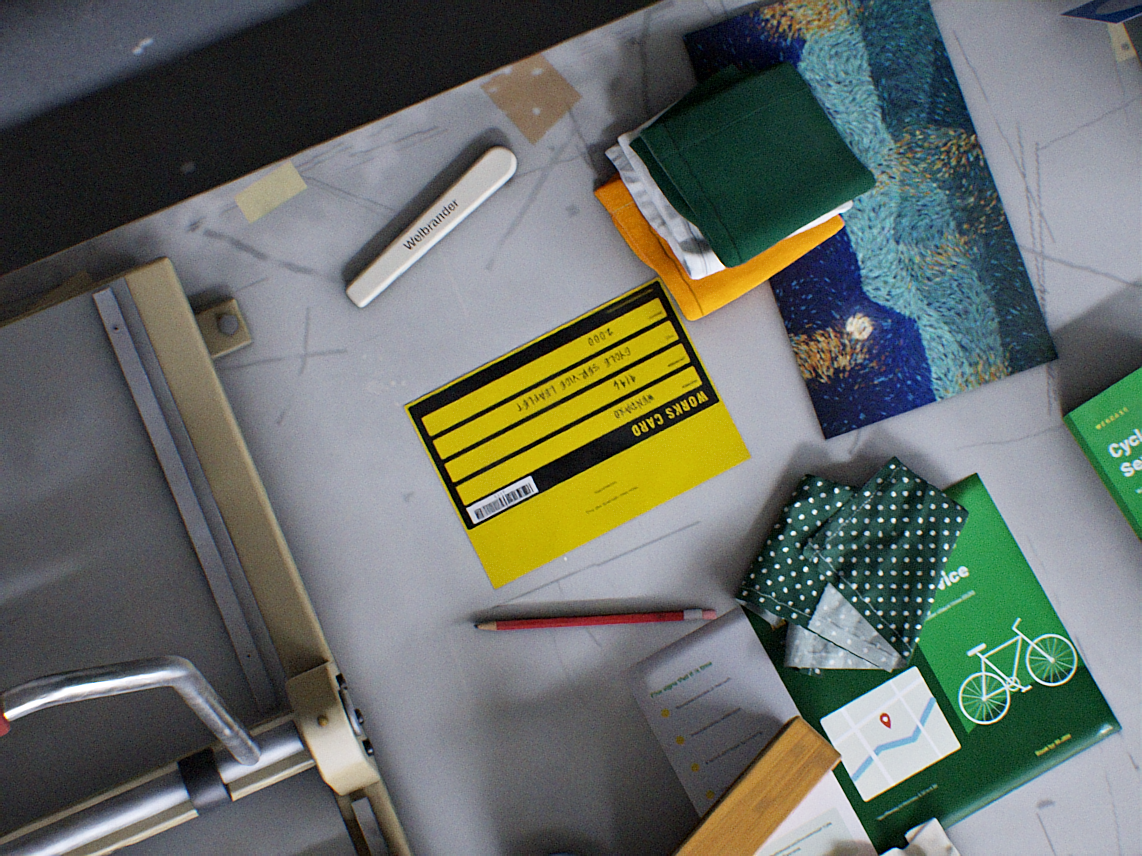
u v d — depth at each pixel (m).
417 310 2.336
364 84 3.175
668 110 2.330
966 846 2.289
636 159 2.326
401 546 2.314
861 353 2.331
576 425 2.326
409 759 2.295
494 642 2.306
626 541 2.316
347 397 2.328
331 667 2.193
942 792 2.294
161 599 2.262
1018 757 2.297
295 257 2.341
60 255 2.340
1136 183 2.351
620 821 2.290
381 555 2.313
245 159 3.164
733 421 2.327
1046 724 2.300
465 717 2.299
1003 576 2.314
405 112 2.355
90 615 2.261
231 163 3.164
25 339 2.285
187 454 2.276
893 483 2.306
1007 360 2.331
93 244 2.341
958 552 2.316
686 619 2.303
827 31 2.361
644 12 2.366
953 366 2.330
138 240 2.342
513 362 2.331
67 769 2.247
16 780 2.246
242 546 2.271
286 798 2.245
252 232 2.343
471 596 2.310
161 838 2.241
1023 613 2.310
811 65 2.358
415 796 2.292
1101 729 2.299
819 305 2.335
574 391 2.329
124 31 3.180
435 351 2.332
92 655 2.257
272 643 2.263
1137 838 2.291
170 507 2.271
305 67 3.177
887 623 2.300
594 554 2.314
